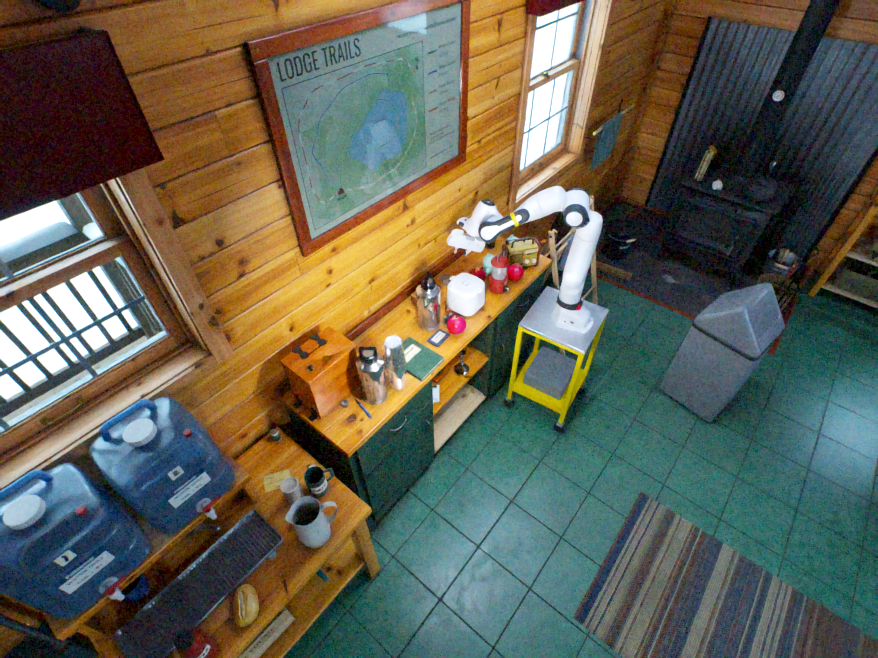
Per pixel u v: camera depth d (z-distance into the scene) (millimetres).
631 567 2363
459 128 2175
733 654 2111
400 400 2016
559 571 2353
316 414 1939
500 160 2622
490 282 2472
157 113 1189
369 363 1841
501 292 2490
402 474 2406
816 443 2866
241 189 1465
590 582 2319
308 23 1394
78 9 987
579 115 3260
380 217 2041
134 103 1068
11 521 1169
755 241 3502
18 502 1203
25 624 1429
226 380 1770
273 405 2046
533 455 2799
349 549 2189
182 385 1600
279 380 2003
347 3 1464
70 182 1039
